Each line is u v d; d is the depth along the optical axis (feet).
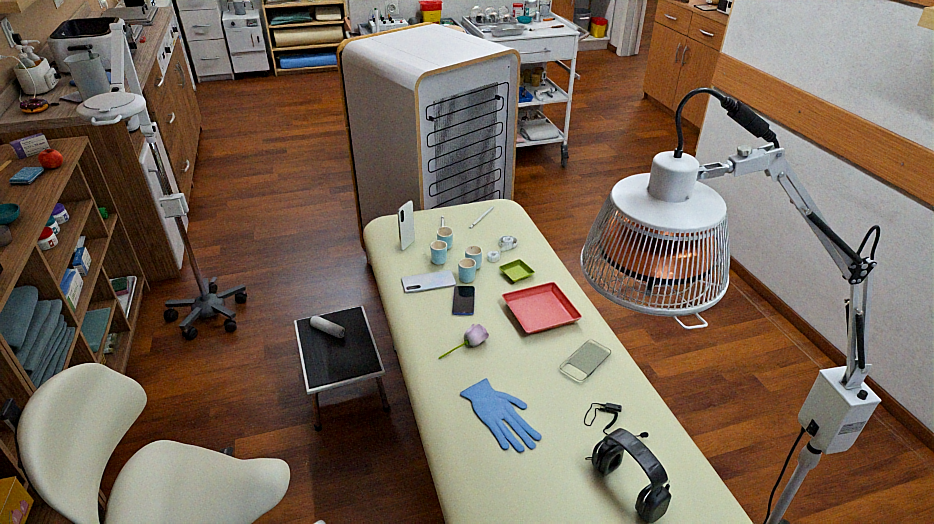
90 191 7.604
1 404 5.230
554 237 10.697
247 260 10.044
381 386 7.202
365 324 7.660
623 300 2.813
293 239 10.572
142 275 9.142
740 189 9.472
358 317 7.769
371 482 6.639
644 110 15.655
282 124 14.705
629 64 18.773
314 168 12.803
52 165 7.002
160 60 10.797
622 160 13.245
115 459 6.853
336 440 7.093
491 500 4.103
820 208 8.038
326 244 10.453
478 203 7.401
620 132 14.487
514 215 7.164
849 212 7.613
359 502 6.440
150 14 11.951
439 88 7.410
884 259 7.252
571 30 11.488
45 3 10.173
